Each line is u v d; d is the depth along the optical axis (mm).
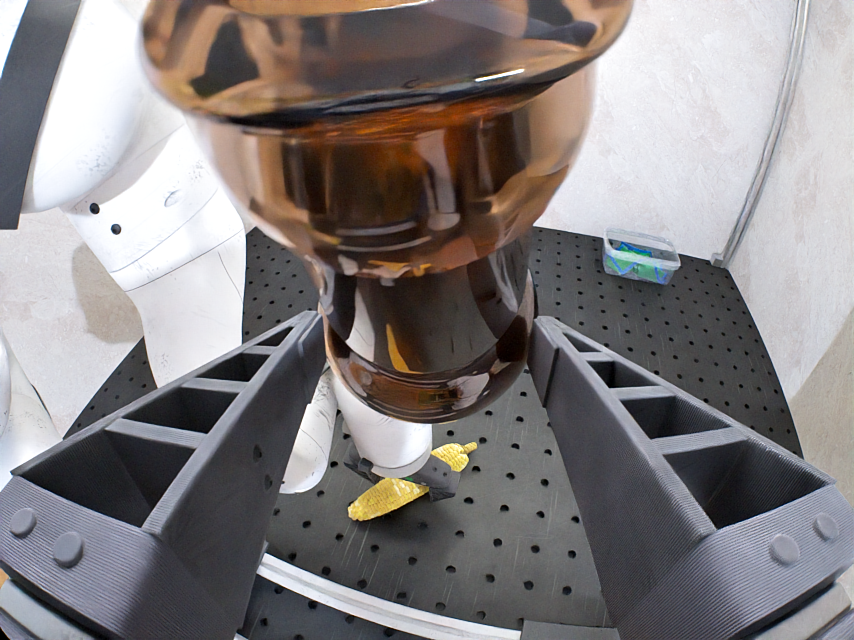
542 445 535
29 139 57
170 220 150
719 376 607
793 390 528
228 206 189
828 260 459
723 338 681
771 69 524
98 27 62
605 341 689
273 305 783
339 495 481
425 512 464
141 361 656
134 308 678
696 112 674
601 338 695
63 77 59
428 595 380
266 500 57
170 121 140
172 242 154
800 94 491
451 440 547
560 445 75
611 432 54
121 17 69
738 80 581
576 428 67
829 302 452
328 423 269
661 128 733
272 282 844
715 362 636
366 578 395
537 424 563
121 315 644
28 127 55
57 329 486
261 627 333
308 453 236
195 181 160
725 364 628
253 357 71
